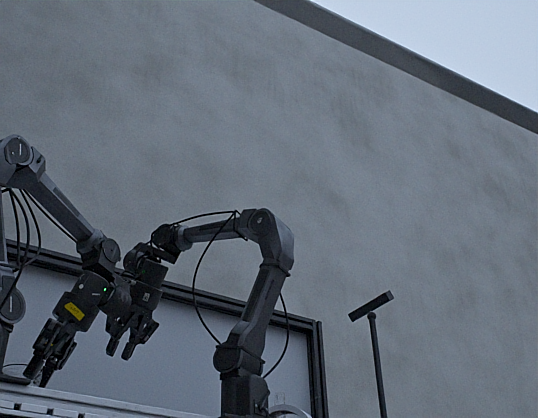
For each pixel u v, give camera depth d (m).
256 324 1.296
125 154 2.376
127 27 2.711
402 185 3.142
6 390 0.989
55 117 2.299
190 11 2.975
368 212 2.913
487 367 2.806
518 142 3.956
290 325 2.215
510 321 3.046
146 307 1.504
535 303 3.219
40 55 2.402
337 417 2.278
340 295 2.574
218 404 1.961
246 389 1.216
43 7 2.528
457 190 3.362
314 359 2.191
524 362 2.950
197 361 1.994
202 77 2.795
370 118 3.283
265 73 3.030
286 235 1.390
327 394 2.305
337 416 2.281
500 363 2.862
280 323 2.201
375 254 2.798
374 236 2.853
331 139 3.037
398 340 2.614
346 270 2.661
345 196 2.887
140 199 2.311
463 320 2.878
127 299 1.341
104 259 1.326
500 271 3.202
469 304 2.954
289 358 2.186
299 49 3.266
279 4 3.374
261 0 3.309
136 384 1.853
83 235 1.324
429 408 2.519
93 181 2.247
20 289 1.809
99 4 2.694
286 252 1.357
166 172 2.432
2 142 1.170
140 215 2.277
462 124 3.721
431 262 2.965
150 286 1.564
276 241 1.354
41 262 1.847
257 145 2.759
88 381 1.784
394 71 3.628
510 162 3.786
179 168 2.475
